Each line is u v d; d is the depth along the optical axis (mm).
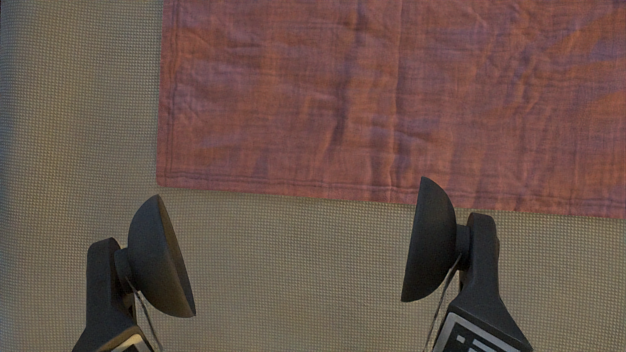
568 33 199
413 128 207
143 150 223
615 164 198
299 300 217
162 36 219
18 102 219
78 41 222
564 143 200
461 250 116
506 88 202
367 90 209
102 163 225
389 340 213
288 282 217
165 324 224
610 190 199
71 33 221
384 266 212
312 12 210
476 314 93
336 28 210
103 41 223
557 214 202
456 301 96
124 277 116
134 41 221
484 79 203
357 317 214
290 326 218
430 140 207
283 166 214
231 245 219
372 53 208
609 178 199
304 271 216
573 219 202
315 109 212
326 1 210
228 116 217
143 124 222
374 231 212
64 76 222
